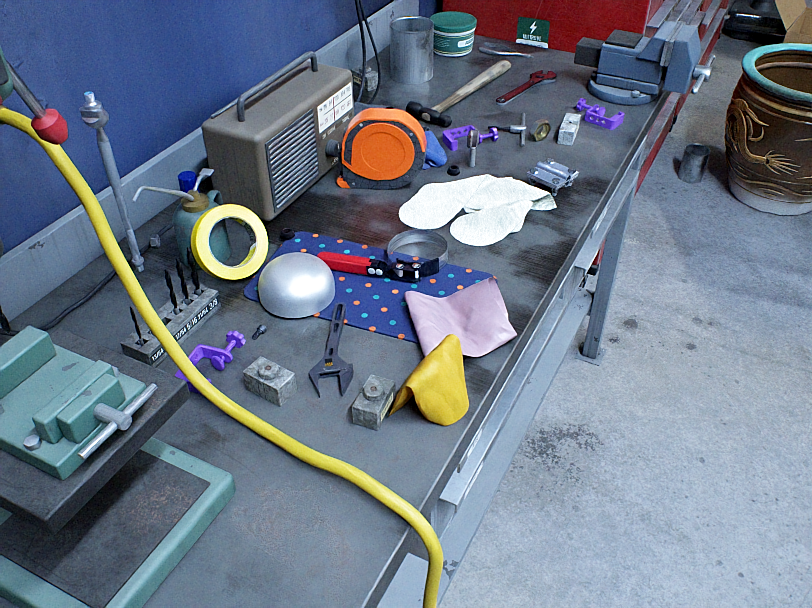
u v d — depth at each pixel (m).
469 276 1.189
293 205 1.350
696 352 2.351
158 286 1.176
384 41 1.883
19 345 0.710
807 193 2.807
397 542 0.834
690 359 2.327
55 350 0.740
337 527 0.849
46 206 1.157
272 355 1.059
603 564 1.800
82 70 1.142
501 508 1.919
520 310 1.132
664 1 2.056
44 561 0.774
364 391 0.951
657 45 1.562
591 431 2.111
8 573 0.768
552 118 1.605
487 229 1.280
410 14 1.965
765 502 1.932
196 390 1.000
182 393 0.747
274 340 1.082
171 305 1.092
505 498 1.942
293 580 0.800
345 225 1.302
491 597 1.737
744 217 2.919
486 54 1.866
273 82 1.344
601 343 2.382
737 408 2.175
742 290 2.582
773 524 1.883
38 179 1.129
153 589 0.781
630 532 1.866
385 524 0.852
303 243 1.256
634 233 2.838
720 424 2.130
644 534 1.862
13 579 0.763
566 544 1.841
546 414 2.158
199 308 1.088
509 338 1.052
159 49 1.269
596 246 1.488
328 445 0.938
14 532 0.800
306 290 1.095
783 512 1.910
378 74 1.597
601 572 1.785
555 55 1.861
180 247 1.195
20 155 1.089
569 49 2.020
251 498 0.878
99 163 1.225
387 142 1.321
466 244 1.260
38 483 0.654
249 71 1.501
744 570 1.788
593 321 2.236
